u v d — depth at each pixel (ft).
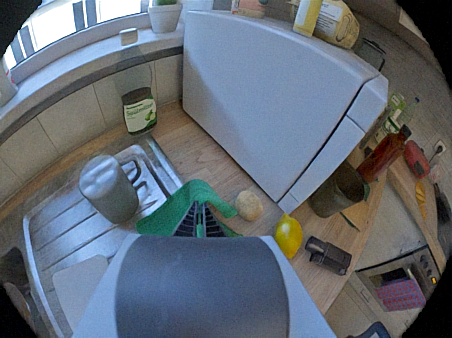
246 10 0.677
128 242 0.226
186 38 0.889
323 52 0.412
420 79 1.314
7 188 0.667
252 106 0.807
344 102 0.445
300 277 0.814
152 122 1.222
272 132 0.790
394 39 1.359
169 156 1.177
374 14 1.172
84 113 0.991
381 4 0.695
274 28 0.512
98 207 0.701
